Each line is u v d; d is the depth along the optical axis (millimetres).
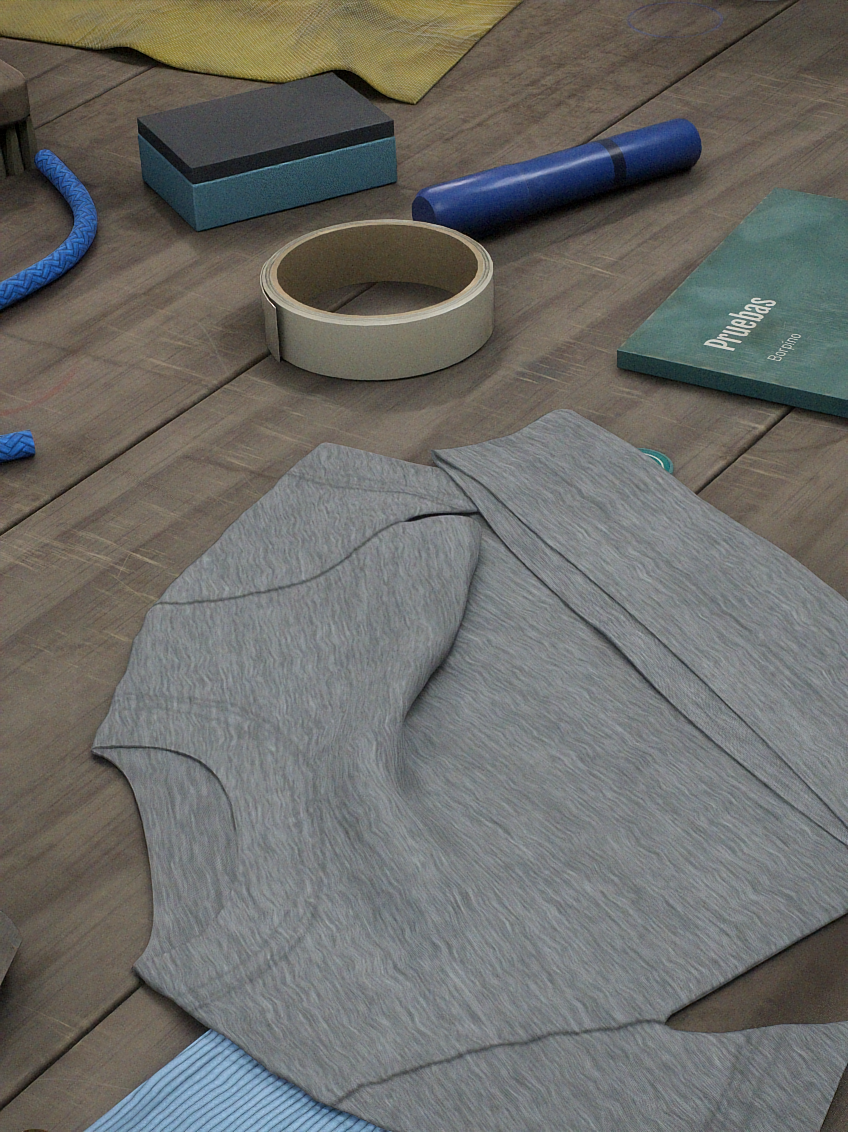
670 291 992
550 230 1040
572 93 1152
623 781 737
